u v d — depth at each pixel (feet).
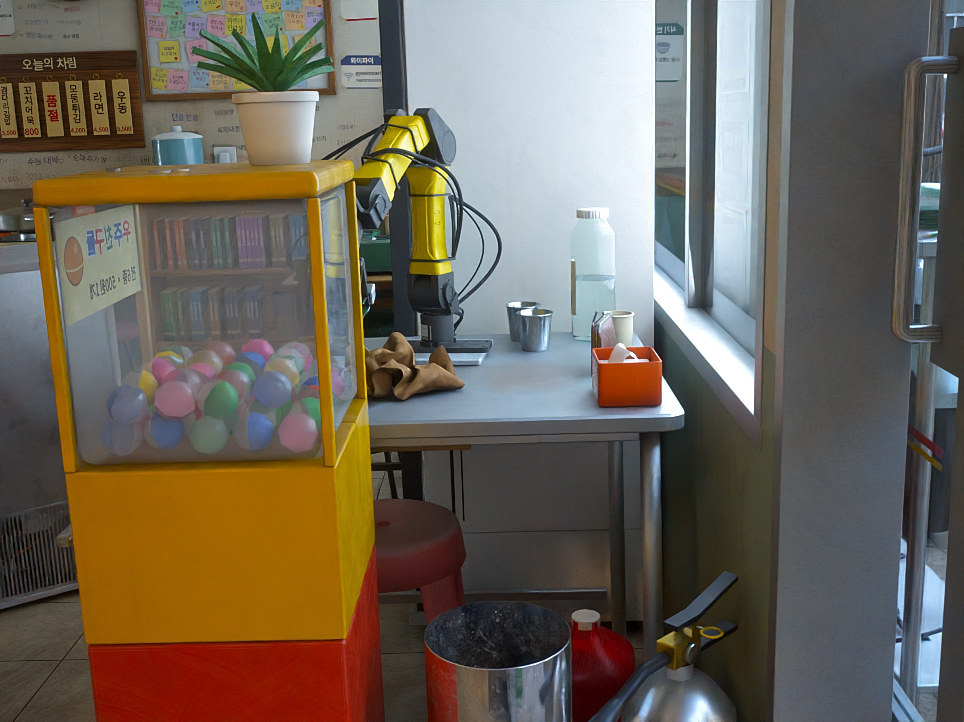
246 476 4.174
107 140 13.575
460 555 6.432
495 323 7.562
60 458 8.842
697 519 6.443
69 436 4.155
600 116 7.240
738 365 5.827
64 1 13.265
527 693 4.556
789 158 4.162
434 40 7.157
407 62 7.191
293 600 4.282
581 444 7.739
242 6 13.198
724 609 5.704
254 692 4.373
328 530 4.215
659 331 7.793
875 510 4.459
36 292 8.529
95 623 4.322
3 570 9.266
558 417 5.330
